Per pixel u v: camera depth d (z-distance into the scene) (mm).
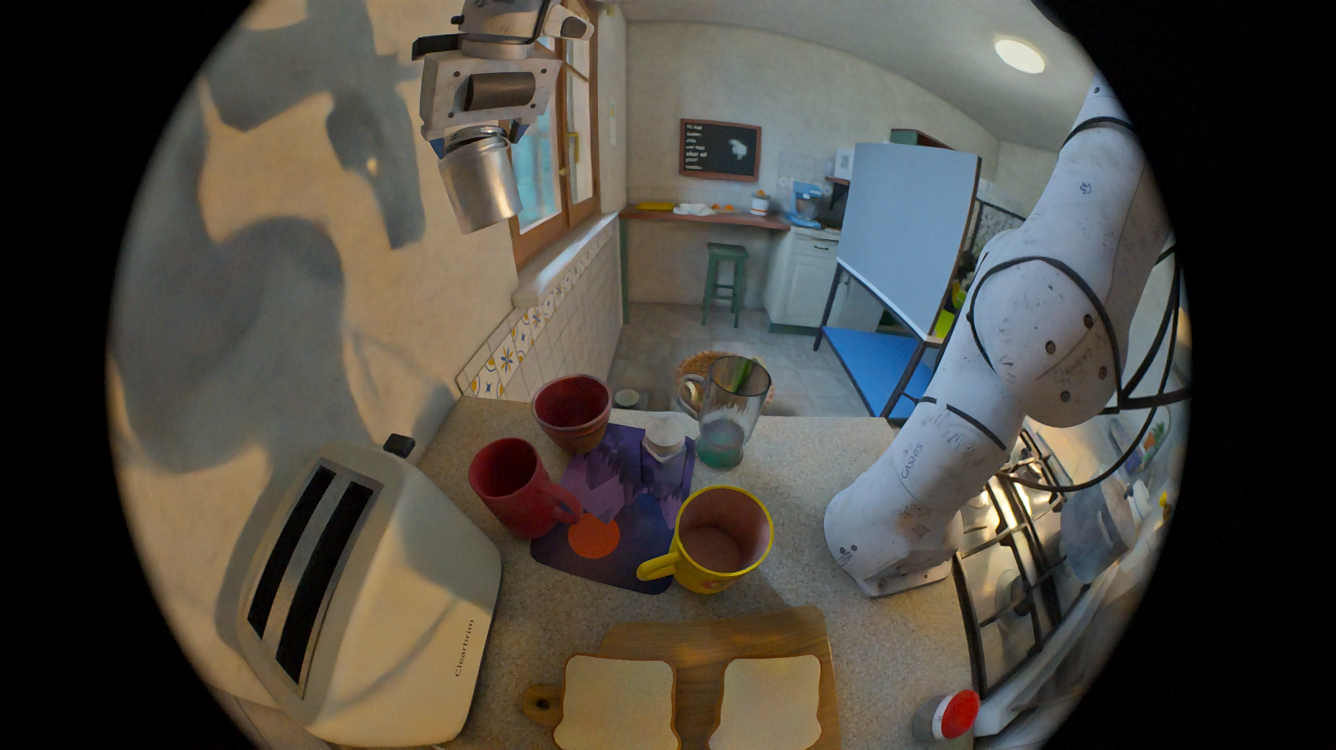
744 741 126
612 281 1941
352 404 272
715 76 1588
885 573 248
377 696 66
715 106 1748
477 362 566
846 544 279
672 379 1978
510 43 151
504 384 683
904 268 1118
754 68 1498
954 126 1279
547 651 219
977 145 1282
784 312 2279
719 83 1622
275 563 86
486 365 600
